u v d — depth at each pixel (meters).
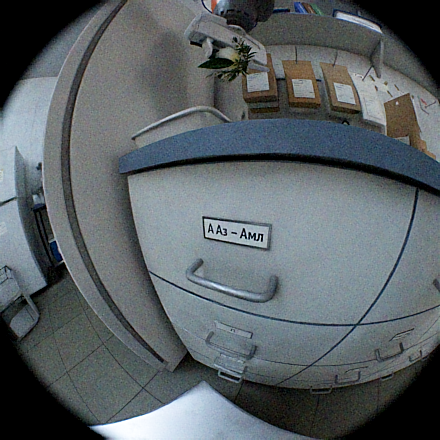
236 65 0.165
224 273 0.169
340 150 0.073
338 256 0.106
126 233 0.267
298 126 0.080
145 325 0.301
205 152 0.116
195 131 0.114
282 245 0.128
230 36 0.122
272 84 0.316
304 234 0.116
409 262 0.061
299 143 0.085
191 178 0.148
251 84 0.338
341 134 0.068
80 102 0.100
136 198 0.204
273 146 0.093
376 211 0.079
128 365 0.346
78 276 0.153
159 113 0.287
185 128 0.143
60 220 0.125
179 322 0.295
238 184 0.129
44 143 0.068
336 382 0.124
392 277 0.076
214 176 0.136
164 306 0.295
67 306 0.502
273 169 0.112
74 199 0.150
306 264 0.122
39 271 0.455
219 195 0.140
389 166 0.054
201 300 0.211
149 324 0.316
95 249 0.195
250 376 0.302
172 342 0.407
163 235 0.197
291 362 0.185
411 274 0.059
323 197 0.100
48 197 0.099
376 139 0.054
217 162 0.131
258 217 0.130
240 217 0.138
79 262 0.159
